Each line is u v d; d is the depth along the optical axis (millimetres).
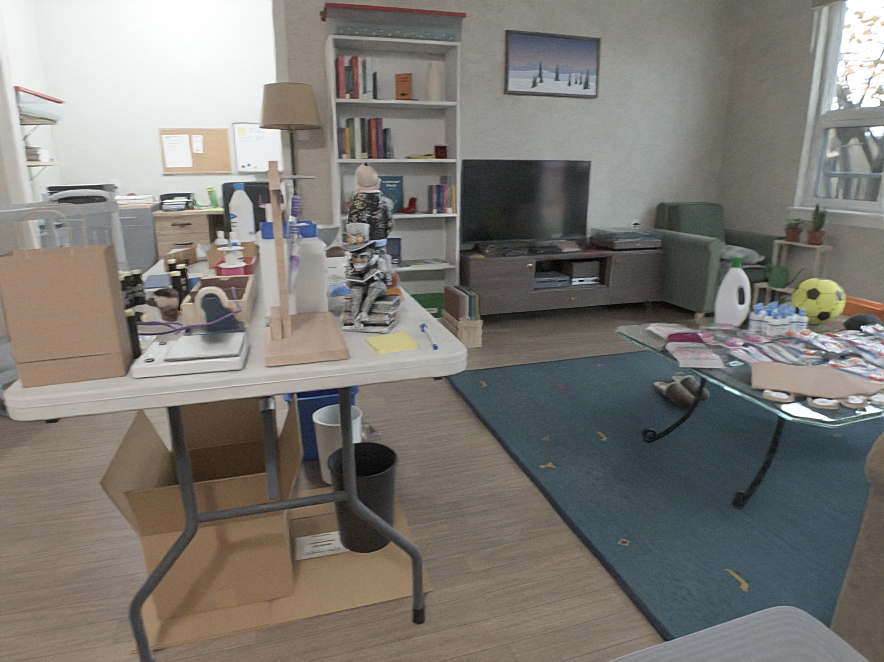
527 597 1372
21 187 2978
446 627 1281
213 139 4830
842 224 3387
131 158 4686
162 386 832
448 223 3663
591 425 2292
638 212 4216
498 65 3590
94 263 799
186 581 1265
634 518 1673
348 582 1410
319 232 2104
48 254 774
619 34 3773
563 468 1956
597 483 1865
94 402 807
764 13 3768
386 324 1086
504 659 1192
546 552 1538
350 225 1053
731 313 2215
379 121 3190
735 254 3657
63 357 817
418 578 1252
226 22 4612
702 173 4292
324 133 3392
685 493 1800
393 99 3421
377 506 1481
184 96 4676
